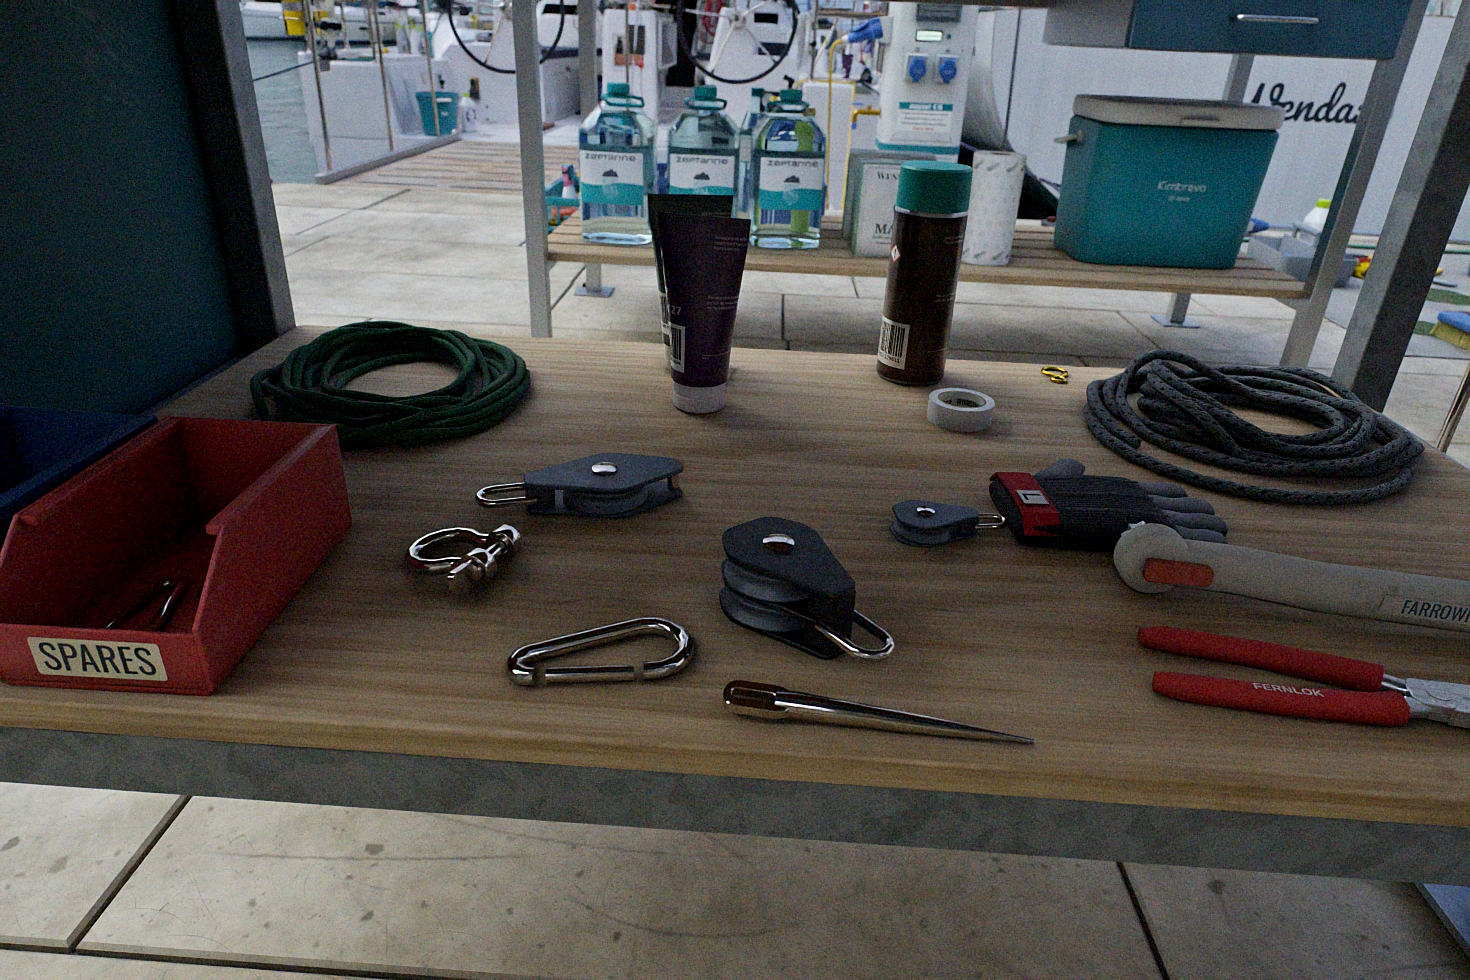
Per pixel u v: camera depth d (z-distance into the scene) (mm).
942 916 810
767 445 737
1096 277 1961
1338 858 436
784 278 2874
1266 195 5492
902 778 427
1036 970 767
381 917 788
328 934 772
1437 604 514
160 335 818
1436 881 439
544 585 542
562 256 1983
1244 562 535
